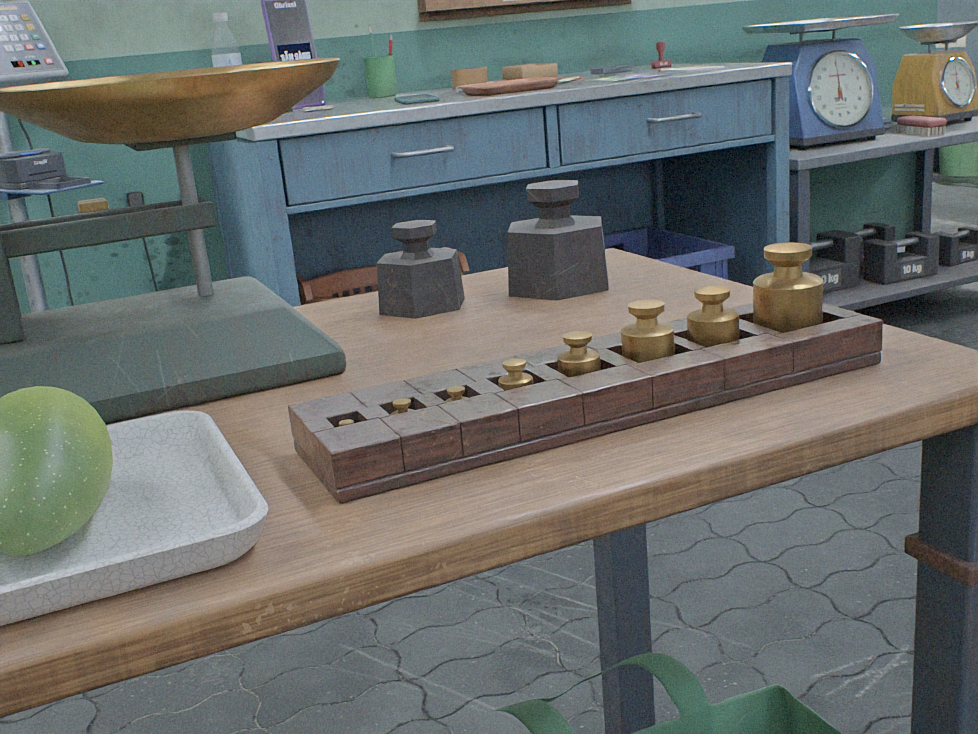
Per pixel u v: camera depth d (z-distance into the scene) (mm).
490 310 801
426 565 446
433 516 469
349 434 501
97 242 646
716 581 1840
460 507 475
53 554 454
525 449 523
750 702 789
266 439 579
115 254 2572
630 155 2439
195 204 665
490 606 1825
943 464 604
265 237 2195
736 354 566
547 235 802
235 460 499
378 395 552
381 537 454
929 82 3107
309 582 426
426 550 445
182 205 664
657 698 1541
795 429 528
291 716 1575
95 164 2504
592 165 2391
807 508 2073
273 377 658
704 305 597
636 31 3011
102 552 452
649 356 575
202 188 2619
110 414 623
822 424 531
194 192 676
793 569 1856
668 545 1978
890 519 2000
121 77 739
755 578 1838
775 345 575
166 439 568
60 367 616
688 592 1813
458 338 735
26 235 628
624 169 3071
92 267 2557
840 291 3077
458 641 1729
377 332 769
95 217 670
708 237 2956
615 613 1035
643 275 865
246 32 2575
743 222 2799
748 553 1924
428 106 2187
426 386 559
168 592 423
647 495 486
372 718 1554
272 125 2065
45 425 452
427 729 1518
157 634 404
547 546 469
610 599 1037
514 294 833
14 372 607
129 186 2547
